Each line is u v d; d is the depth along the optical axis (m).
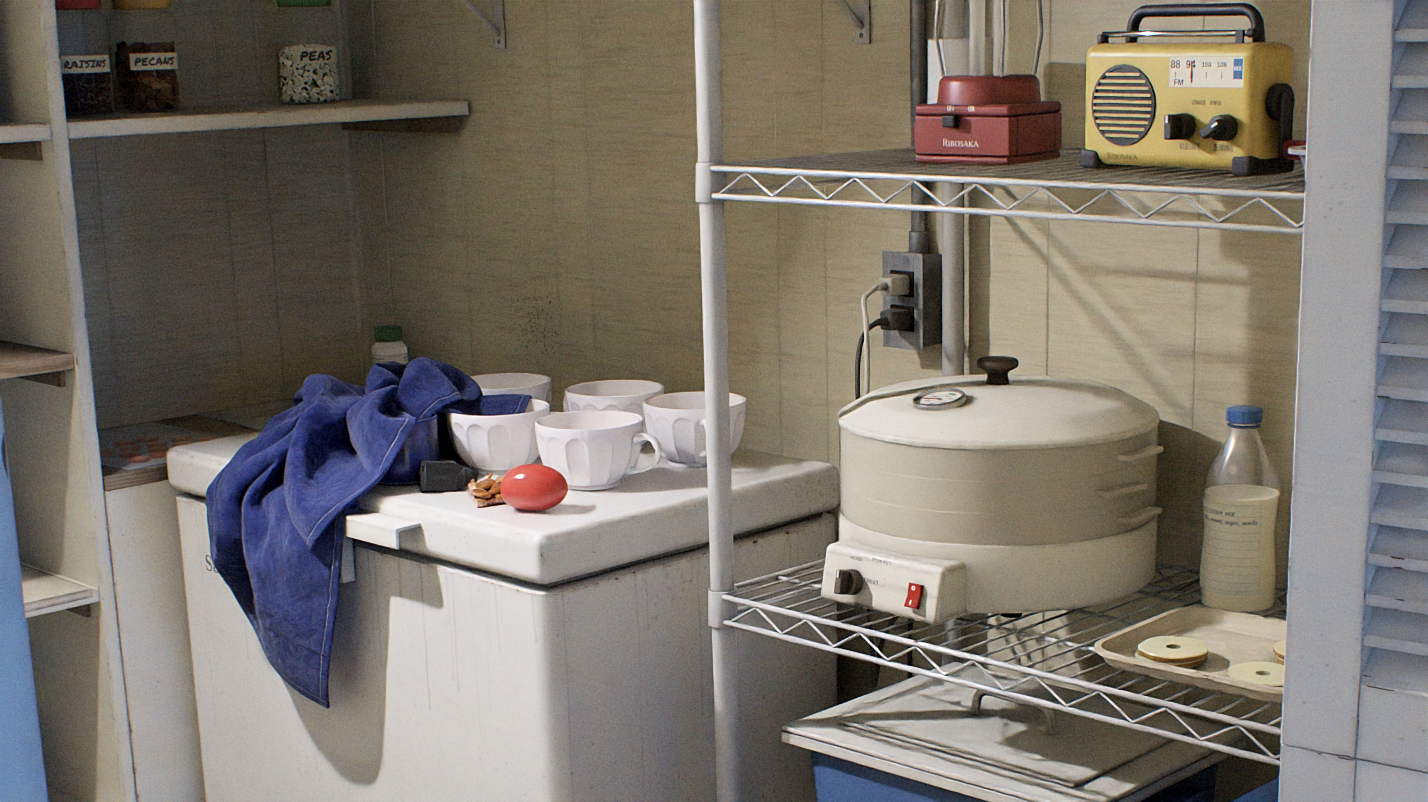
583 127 2.741
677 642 2.260
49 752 2.784
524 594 2.135
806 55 2.443
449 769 2.294
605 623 2.178
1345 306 1.216
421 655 2.287
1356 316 1.213
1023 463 1.945
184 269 2.946
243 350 3.038
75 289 2.496
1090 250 2.217
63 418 2.564
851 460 2.051
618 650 2.198
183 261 2.943
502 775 2.226
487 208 2.915
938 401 2.021
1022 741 2.090
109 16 2.800
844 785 2.143
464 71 2.890
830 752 2.127
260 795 2.599
